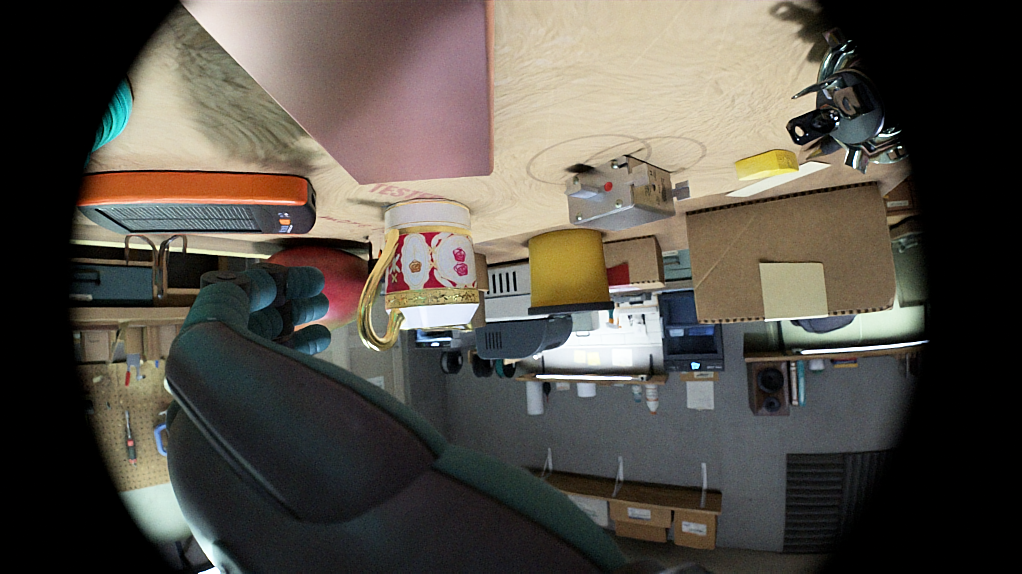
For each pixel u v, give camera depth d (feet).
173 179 0.538
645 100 0.479
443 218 0.822
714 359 5.870
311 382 0.189
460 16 0.278
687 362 6.084
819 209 0.906
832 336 5.886
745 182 0.841
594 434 8.143
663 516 6.621
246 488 0.180
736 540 6.526
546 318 1.788
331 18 0.264
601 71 0.413
